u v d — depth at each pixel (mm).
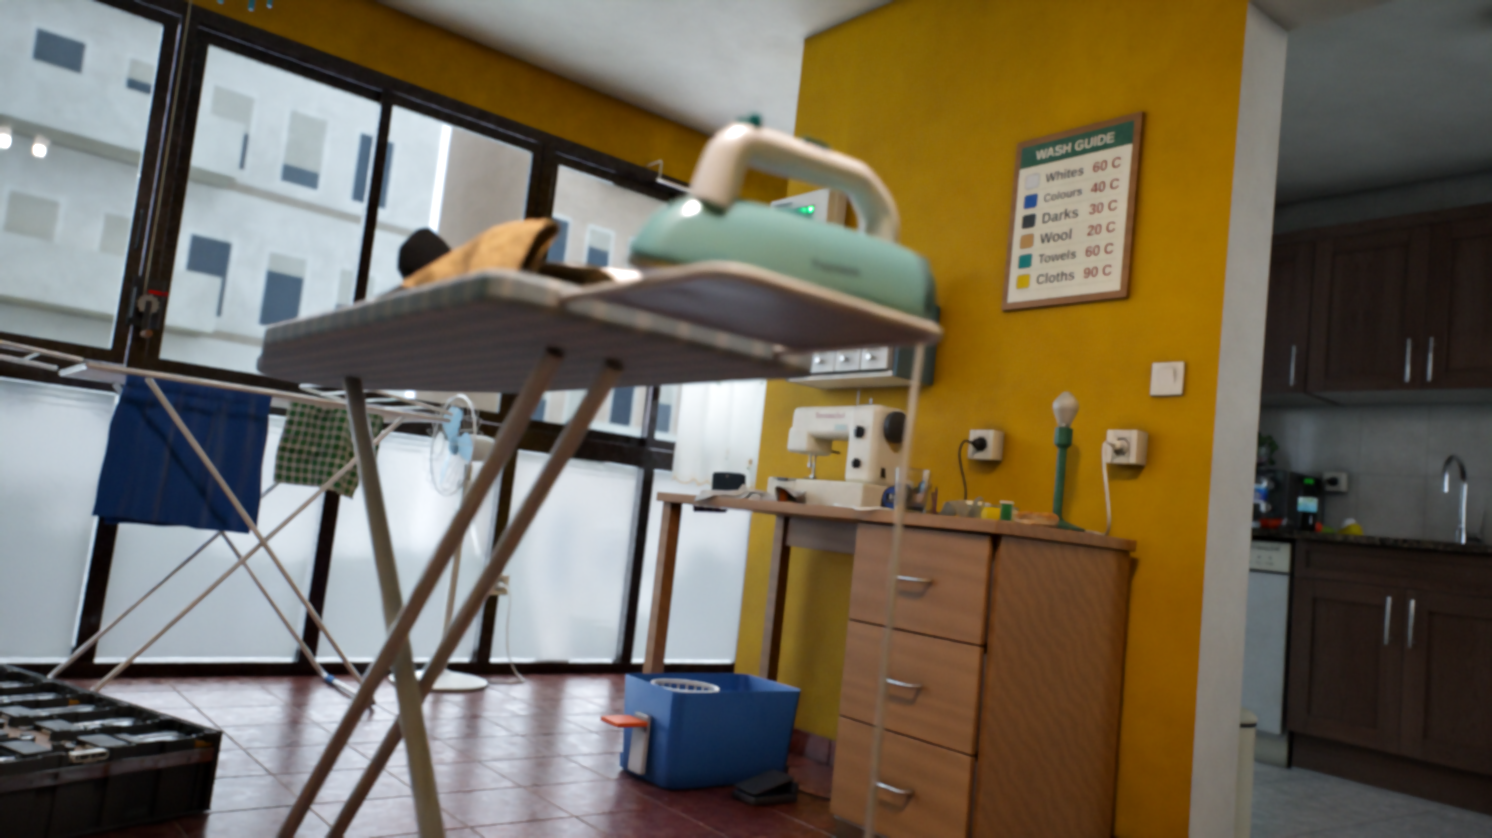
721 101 4491
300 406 3443
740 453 4855
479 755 2865
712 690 3104
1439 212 4171
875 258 881
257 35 3689
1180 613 2441
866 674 2410
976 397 2988
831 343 952
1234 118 2519
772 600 3366
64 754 1939
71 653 3365
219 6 3616
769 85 4275
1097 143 2786
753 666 3556
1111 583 2446
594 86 4487
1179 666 2425
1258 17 2569
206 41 3630
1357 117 4011
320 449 3487
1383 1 2487
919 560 2338
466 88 4160
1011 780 2212
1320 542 4103
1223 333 2468
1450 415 4352
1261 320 2581
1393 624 3876
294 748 2739
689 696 2729
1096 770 2403
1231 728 2479
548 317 901
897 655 2347
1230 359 2488
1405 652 3835
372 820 2226
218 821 2125
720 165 822
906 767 2283
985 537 2209
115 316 3435
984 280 3027
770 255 826
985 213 3061
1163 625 2468
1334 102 3907
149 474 3036
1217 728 2439
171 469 3083
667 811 2524
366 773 1430
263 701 3256
